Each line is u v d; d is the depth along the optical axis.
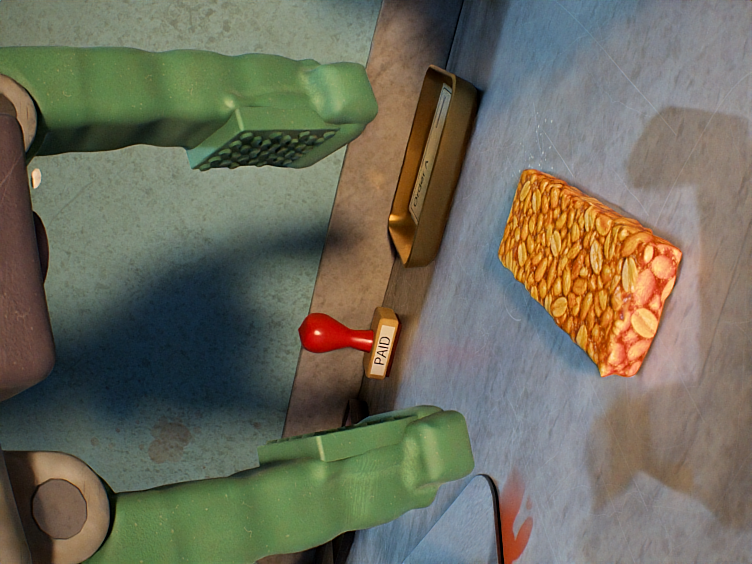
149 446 0.667
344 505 0.137
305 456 0.138
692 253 0.192
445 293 0.433
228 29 0.524
